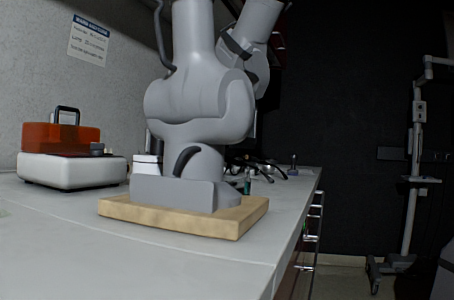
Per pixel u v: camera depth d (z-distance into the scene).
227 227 0.247
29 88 0.547
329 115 2.537
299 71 2.622
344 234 2.469
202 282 0.163
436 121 2.228
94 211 0.303
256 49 0.521
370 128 2.423
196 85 0.296
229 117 0.284
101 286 0.141
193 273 0.175
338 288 1.996
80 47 0.679
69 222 0.249
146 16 0.937
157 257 0.196
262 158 2.712
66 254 0.175
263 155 2.710
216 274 0.176
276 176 0.887
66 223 0.244
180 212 0.265
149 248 0.212
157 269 0.175
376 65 2.407
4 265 0.135
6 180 0.409
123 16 0.824
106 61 0.782
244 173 0.932
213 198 0.271
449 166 2.179
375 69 2.410
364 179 2.431
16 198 0.303
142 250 0.206
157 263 0.185
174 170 0.291
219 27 1.120
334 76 2.525
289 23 2.652
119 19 0.809
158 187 0.285
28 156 0.395
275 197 0.494
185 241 0.238
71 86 0.668
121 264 0.175
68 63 0.649
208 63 0.303
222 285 0.160
